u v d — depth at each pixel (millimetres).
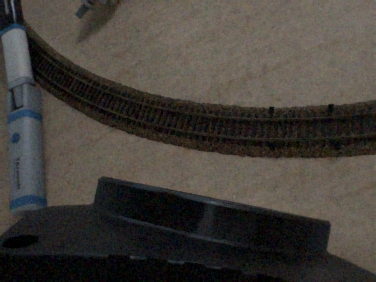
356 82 383
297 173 385
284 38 424
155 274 68
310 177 379
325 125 380
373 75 378
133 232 78
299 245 85
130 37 509
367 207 352
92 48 531
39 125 523
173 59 474
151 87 477
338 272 81
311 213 370
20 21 552
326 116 382
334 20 407
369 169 359
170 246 74
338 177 368
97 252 69
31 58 568
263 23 439
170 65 474
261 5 445
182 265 68
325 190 370
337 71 393
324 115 382
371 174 357
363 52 387
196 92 451
